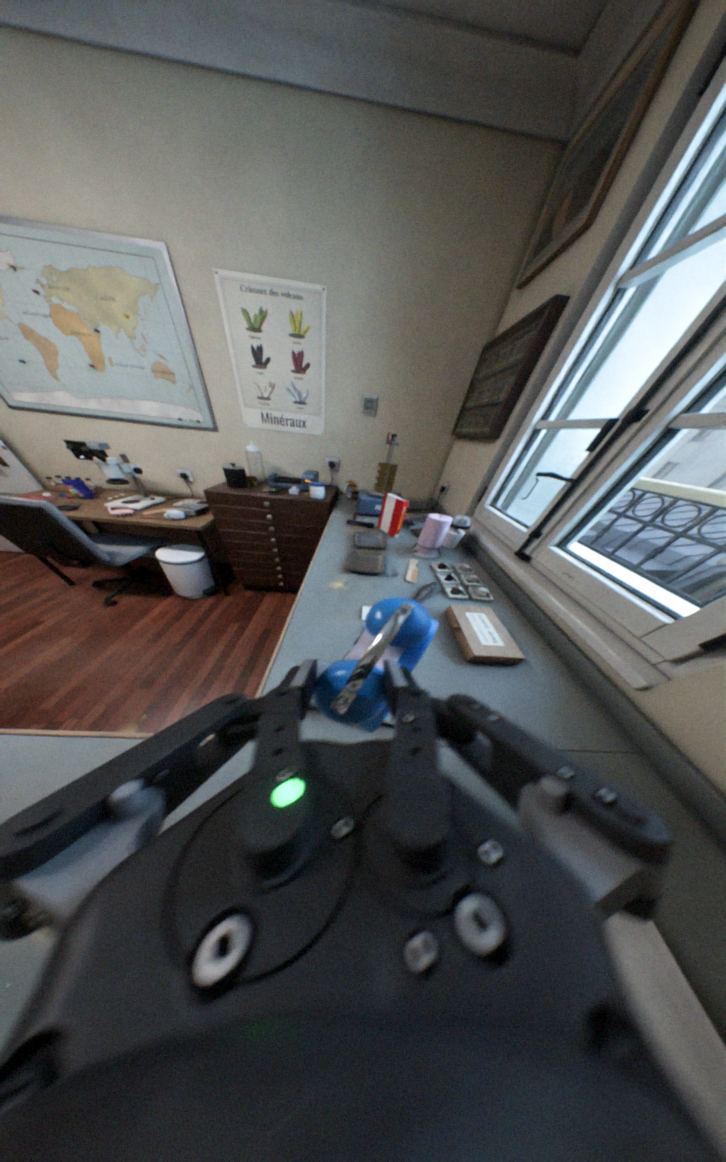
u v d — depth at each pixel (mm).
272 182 839
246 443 1465
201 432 1423
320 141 785
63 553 1274
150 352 1162
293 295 1026
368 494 1301
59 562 1312
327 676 139
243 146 793
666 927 245
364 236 918
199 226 906
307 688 114
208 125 769
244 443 1465
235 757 331
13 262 968
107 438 1453
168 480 1645
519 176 826
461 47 661
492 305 1043
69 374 1227
